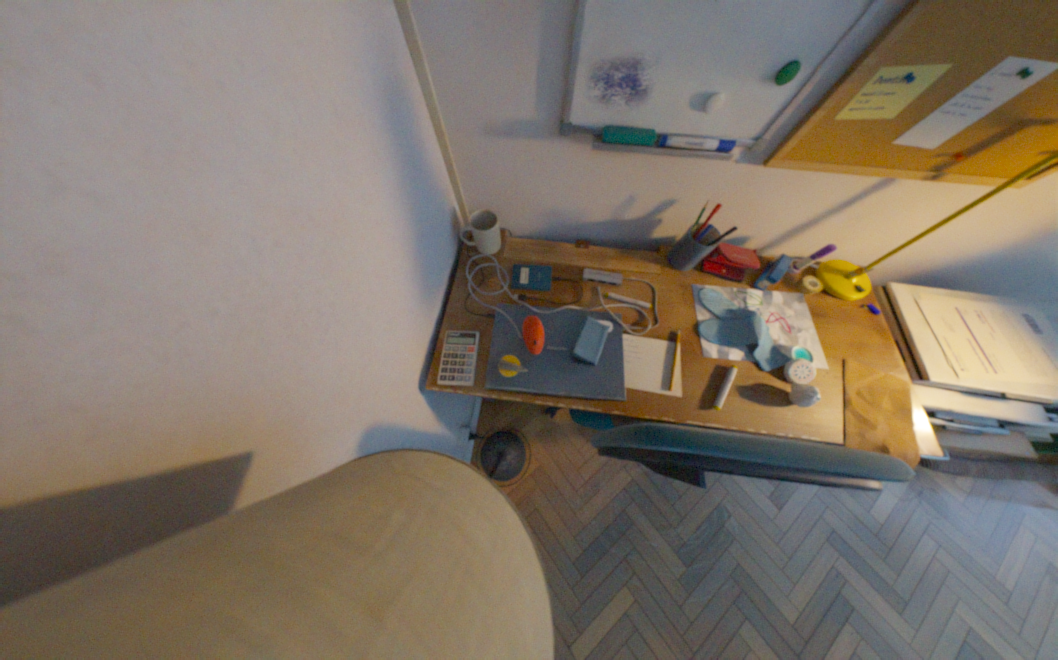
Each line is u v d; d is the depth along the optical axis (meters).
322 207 0.273
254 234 0.213
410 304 0.483
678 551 1.036
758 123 0.416
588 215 0.650
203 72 0.172
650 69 0.371
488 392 0.546
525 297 0.623
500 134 0.492
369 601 0.081
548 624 0.164
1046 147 0.395
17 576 0.128
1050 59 0.314
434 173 0.516
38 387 0.127
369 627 0.074
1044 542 1.046
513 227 0.726
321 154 0.264
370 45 0.312
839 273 0.628
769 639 0.940
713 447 0.313
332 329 0.306
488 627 0.103
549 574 1.009
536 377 0.538
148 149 0.153
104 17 0.133
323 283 0.286
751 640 0.939
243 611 0.065
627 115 0.428
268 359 0.236
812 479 0.312
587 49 0.360
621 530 1.062
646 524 1.070
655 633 0.946
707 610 0.969
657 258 0.674
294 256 0.249
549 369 0.544
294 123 0.234
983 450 0.633
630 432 0.355
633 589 0.992
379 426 0.429
